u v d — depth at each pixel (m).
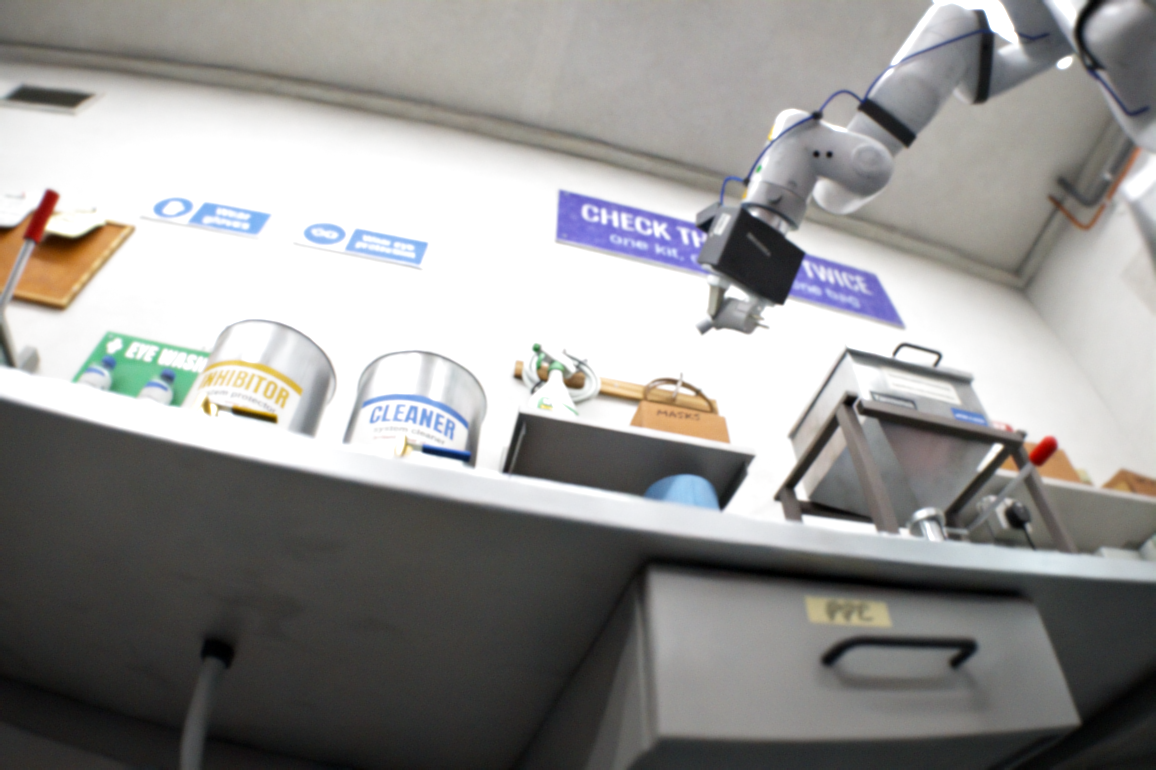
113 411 0.413
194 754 0.523
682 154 2.662
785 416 1.759
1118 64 0.477
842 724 0.420
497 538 0.474
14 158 1.706
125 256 1.534
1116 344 2.380
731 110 2.537
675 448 1.270
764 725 0.409
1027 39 0.745
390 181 2.108
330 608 0.545
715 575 0.490
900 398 1.158
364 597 0.531
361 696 0.670
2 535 0.501
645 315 1.923
